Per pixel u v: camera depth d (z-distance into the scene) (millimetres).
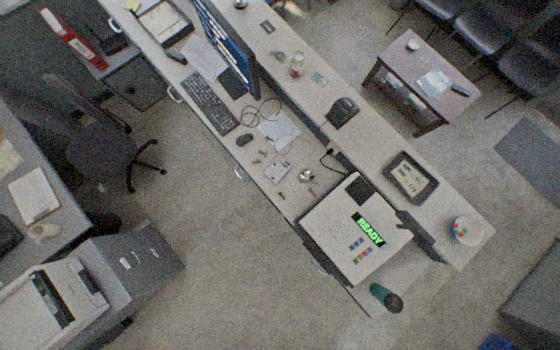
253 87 983
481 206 2044
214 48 1148
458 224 933
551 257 1871
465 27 1888
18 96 1473
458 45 2396
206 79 1236
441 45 2390
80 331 1114
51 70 1663
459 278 1911
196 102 1191
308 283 1871
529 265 1948
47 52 1564
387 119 2197
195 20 1313
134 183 2003
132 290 1218
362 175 1056
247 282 1860
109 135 1604
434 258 1044
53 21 1337
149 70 1830
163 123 2126
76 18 1529
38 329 964
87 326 1142
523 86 1803
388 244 900
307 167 1149
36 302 985
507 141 2174
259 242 1928
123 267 1282
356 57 2332
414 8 2481
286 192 1119
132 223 1932
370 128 1019
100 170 1550
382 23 2428
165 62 1251
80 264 1178
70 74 1771
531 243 1988
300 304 1836
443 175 2095
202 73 1242
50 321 972
